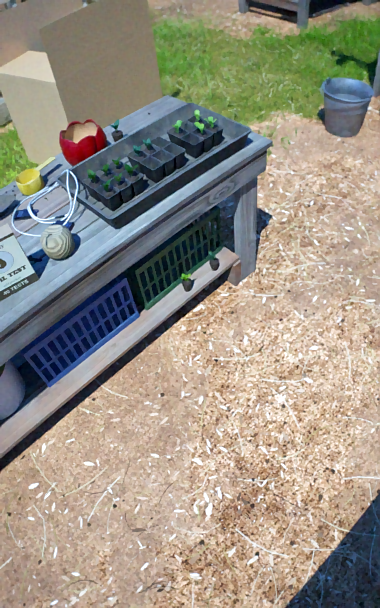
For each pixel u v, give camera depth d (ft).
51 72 6.068
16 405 4.525
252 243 5.569
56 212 3.974
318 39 10.173
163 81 9.491
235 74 9.487
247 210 5.019
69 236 3.503
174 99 5.031
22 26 6.392
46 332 5.087
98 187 3.823
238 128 4.288
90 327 5.086
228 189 4.393
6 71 6.326
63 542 4.211
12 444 4.347
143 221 3.810
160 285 5.370
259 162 4.501
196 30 11.001
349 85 7.608
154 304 5.224
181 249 4.993
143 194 4.006
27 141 7.507
